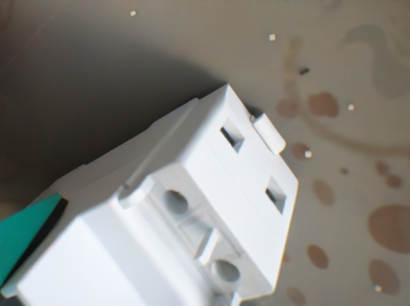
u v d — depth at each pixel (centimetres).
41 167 16.8
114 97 13.9
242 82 11.8
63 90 14.8
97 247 9.2
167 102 13.1
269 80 11.4
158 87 13.0
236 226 8.6
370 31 9.9
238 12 11.1
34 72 15.0
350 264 12.5
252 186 9.8
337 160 11.4
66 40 13.9
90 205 9.2
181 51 12.2
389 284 12.2
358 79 10.4
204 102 11.7
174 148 9.3
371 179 11.2
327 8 10.1
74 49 13.9
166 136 10.6
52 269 8.2
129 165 10.2
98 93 14.1
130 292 9.2
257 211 9.5
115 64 13.4
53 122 15.6
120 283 9.1
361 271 12.4
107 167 11.8
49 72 14.7
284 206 10.4
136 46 12.8
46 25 14.0
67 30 13.7
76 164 15.9
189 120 10.9
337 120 11.0
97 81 14.0
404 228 11.3
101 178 11.0
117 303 8.9
